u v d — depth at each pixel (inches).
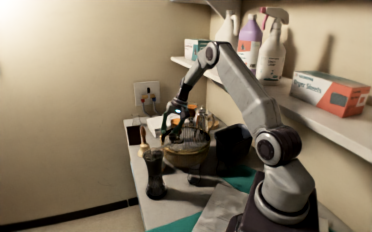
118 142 55.48
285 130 15.05
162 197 28.21
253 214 15.61
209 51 20.04
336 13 20.97
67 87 44.07
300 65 27.70
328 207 26.06
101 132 52.22
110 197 62.84
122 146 56.53
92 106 48.34
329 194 25.79
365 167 20.63
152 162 25.10
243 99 17.40
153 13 44.41
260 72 24.49
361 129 13.94
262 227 14.46
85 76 44.68
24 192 50.25
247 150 37.73
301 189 13.45
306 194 13.54
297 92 20.33
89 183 57.50
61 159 50.86
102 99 48.59
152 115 55.99
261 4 32.60
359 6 18.13
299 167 14.75
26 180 49.13
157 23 45.77
